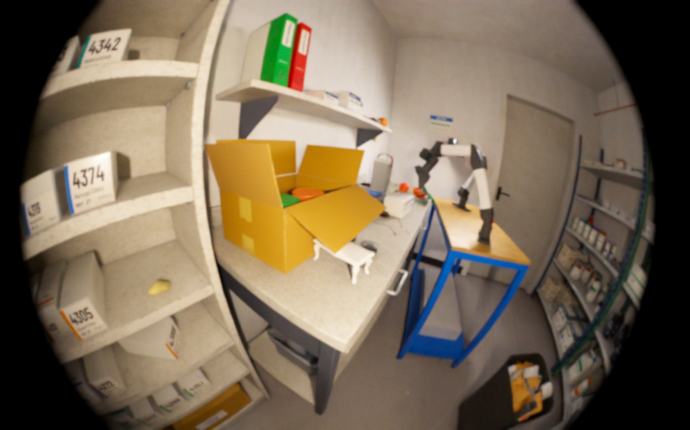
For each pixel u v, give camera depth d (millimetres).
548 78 827
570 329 506
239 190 431
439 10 905
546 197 1261
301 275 440
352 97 860
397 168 2070
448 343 930
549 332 815
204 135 514
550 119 1026
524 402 210
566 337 506
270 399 658
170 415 188
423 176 1017
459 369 830
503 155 1476
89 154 184
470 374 768
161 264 360
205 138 520
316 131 1000
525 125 1241
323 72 893
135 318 191
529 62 903
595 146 637
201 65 214
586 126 669
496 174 1503
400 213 879
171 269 356
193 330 405
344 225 435
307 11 624
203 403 309
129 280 265
